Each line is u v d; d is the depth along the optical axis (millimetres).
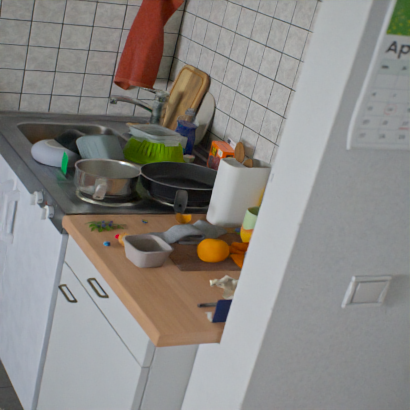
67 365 2208
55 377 2297
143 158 2606
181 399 1874
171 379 1832
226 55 2785
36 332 2414
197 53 2967
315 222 1484
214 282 1913
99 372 2002
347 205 1491
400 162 1485
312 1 2353
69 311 2192
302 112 1461
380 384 1780
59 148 2532
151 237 2010
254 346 1606
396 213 1544
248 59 2661
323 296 1585
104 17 2962
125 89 3118
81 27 2950
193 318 1751
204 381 1786
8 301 2681
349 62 1345
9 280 2669
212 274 1970
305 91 1453
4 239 2618
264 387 1654
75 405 2154
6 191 2696
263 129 2583
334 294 1593
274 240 1542
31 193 2437
